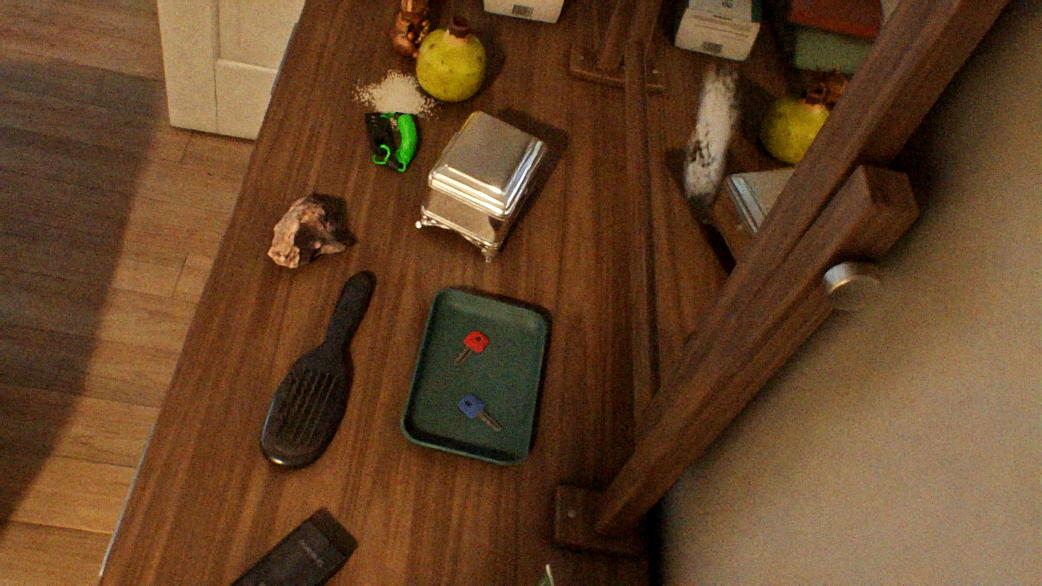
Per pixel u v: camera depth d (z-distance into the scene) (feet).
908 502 1.661
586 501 2.774
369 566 2.547
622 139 3.939
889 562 1.683
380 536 2.607
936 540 1.563
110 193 6.516
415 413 2.857
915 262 1.786
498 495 2.773
